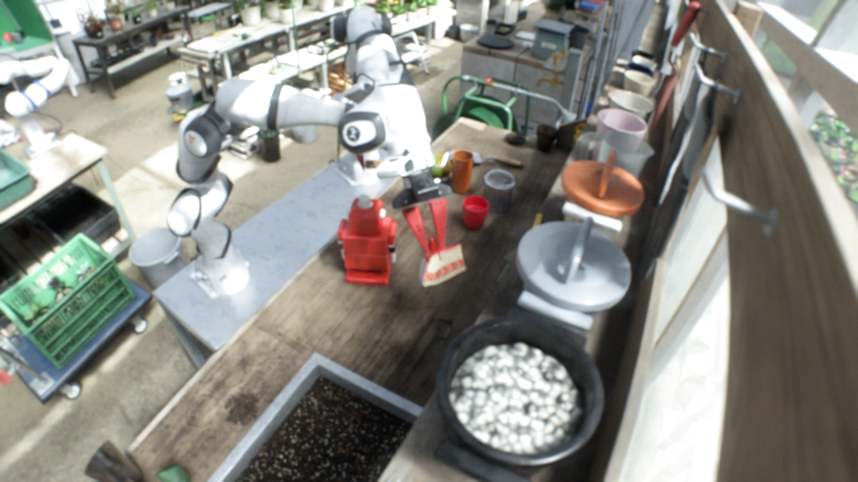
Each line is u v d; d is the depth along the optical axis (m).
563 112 2.099
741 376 0.179
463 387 0.426
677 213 0.395
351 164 1.847
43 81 1.792
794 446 0.113
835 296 0.120
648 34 6.644
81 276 1.859
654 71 1.424
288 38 3.388
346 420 0.991
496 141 1.835
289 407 0.993
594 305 0.497
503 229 1.424
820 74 0.467
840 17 0.476
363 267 1.214
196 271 1.447
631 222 0.771
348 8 3.683
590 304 0.496
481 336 0.451
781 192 0.196
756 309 0.189
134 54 4.392
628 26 1.960
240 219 2.668
